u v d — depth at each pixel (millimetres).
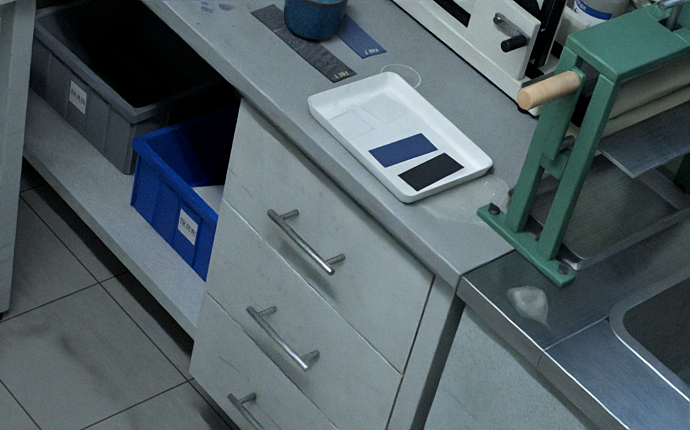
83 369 3101
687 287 2314
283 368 2682
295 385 2673
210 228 3015
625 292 2250
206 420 3065
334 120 2404
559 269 2231
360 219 2397
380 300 2422
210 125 3208
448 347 2379
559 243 2235
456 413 2348
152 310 3250
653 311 2283
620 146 2149
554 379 2133
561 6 2433
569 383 2114
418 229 2265
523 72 2492
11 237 3015
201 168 3276
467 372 2300
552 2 2448
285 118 2404
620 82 2062
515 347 2173
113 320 3210
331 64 2513
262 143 2526
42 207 3411
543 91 2024
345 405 2579
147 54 3522
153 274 3084
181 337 3211
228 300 2746
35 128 3332
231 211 2653
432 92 2510
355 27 2599
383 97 2459
